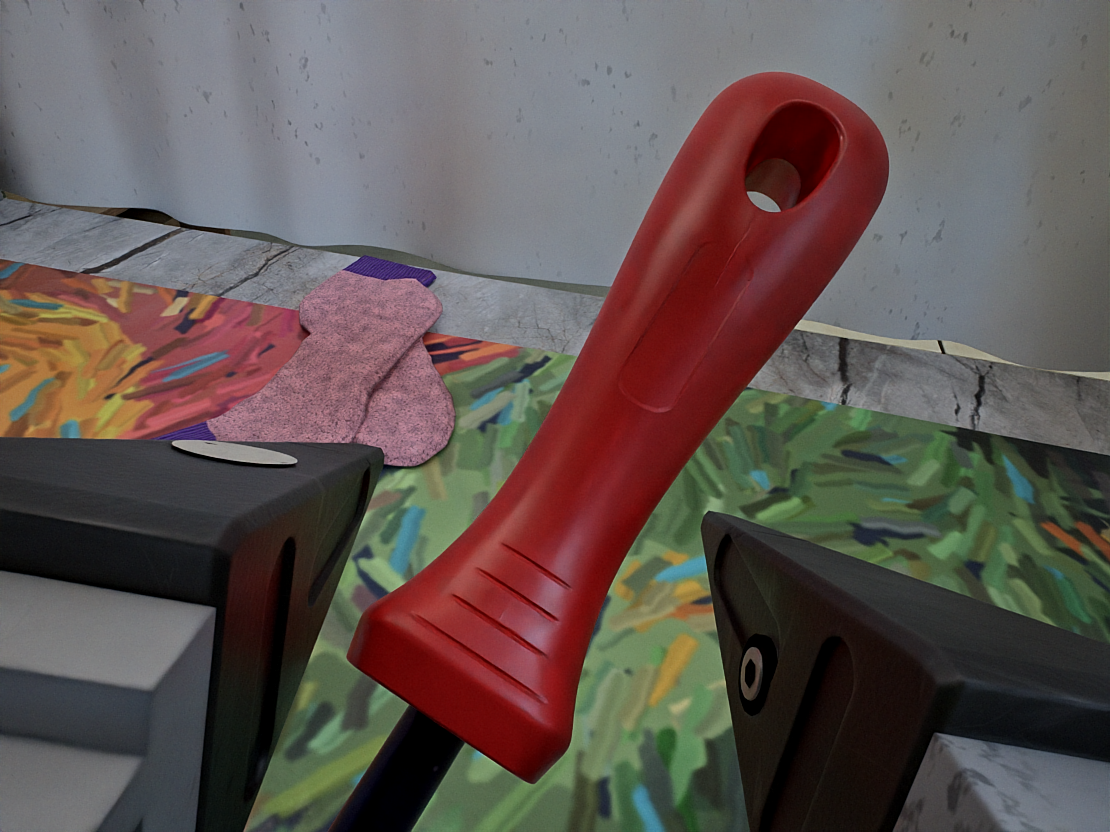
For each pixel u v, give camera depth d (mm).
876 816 54
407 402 412
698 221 106
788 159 124
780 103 114
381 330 456
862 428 434
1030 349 497
